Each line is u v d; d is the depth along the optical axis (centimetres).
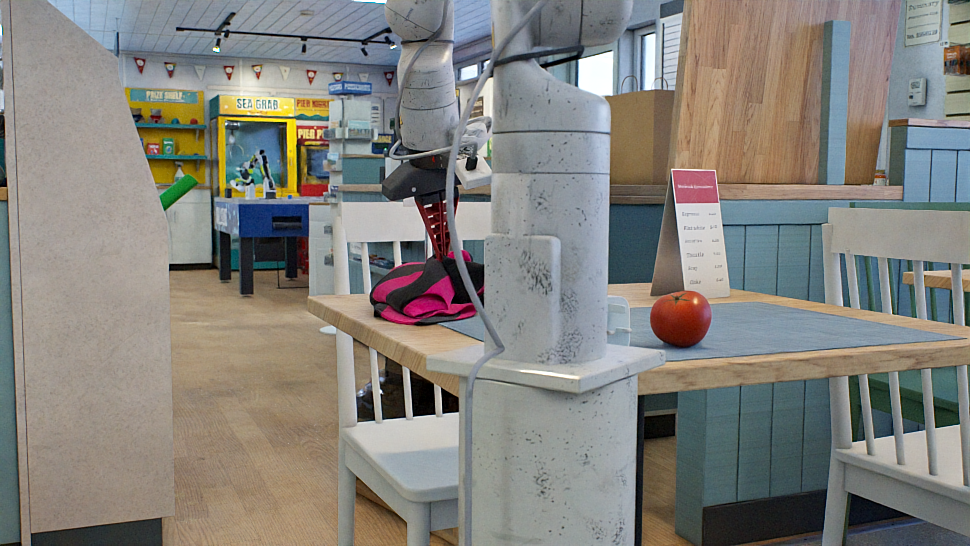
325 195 593.1
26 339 217.1
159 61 1027.4
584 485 69.6
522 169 70.1
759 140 249.3
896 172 257.8
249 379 447.9
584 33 70.8
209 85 1049.2
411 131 117.7
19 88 212.1
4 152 302.9
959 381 143.5
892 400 156.0
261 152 843.4
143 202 224.3
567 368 69.0
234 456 320.3
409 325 116.1
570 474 69.2
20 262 215.3
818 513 253.1
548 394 68.5
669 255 149.1
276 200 765.0
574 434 69.0
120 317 224.5
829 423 252.9
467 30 871.9
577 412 68.9
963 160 263.5
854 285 158.8
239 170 864.3
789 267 243.2
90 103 218.0
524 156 70.0
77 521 224.7
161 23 844.8
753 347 100.6
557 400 68.6
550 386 67.2
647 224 335.9
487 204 194.2
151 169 1034.2
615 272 332.5
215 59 1051.4
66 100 216.0
